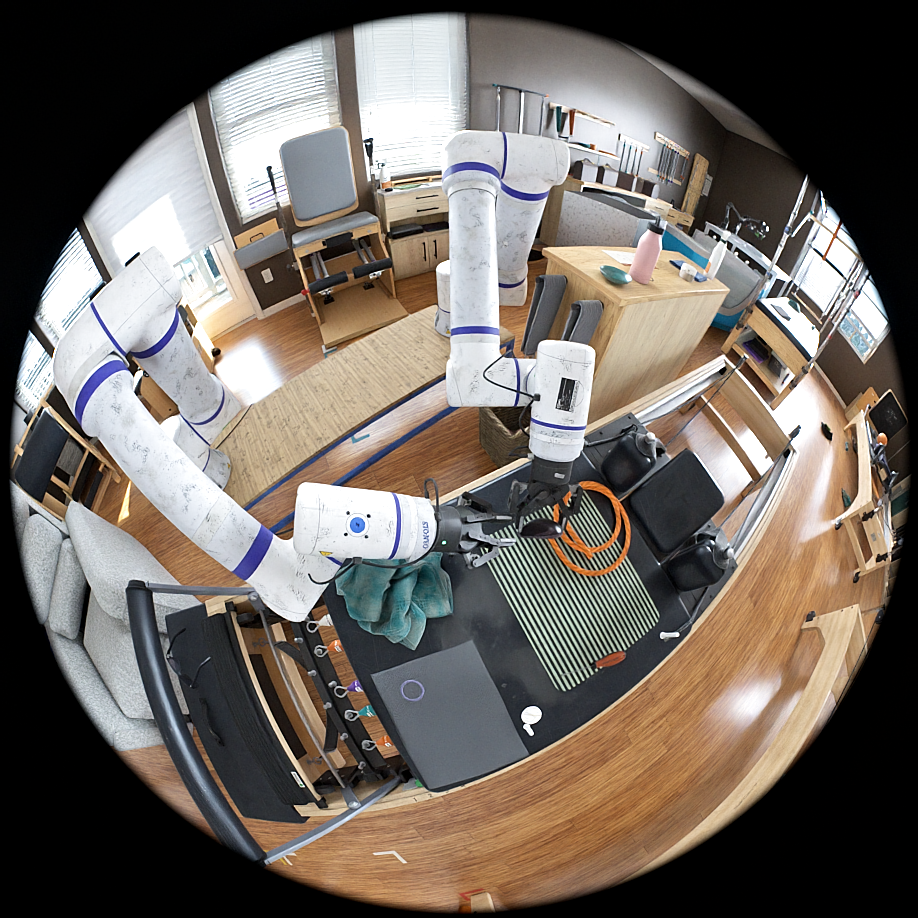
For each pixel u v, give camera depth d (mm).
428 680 484
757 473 1089
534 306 866
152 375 375
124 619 417
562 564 598
